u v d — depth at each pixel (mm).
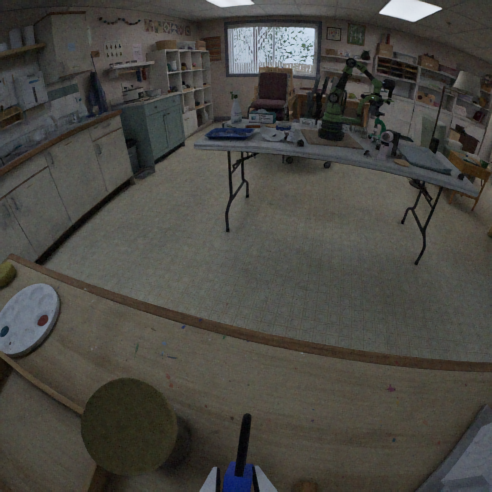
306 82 4078
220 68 4249
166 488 195
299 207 2221
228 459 227
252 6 2664
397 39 2917
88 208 2081
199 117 4272
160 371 308
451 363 289
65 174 1715
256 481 127
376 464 207
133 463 140
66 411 243
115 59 2282
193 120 4025
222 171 2841
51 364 296
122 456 143
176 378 302
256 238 1894
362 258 1718
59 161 1614
